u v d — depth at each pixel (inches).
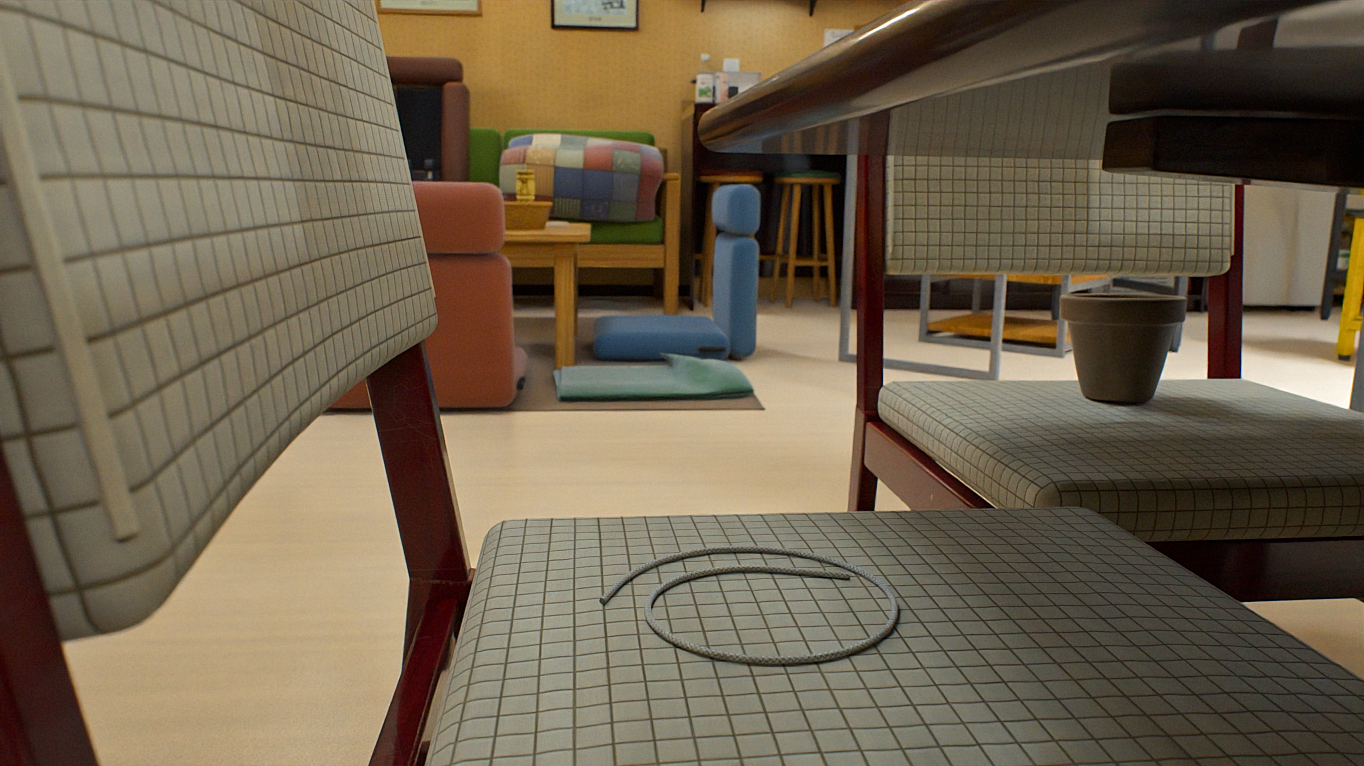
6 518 6.65
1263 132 14.85
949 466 34.45
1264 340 143.42
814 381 107.17
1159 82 10.97
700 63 180.99
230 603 48.33
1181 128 14.75
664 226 157.55
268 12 14.00
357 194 17.37
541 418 88.10
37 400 6.88
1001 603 18.87
